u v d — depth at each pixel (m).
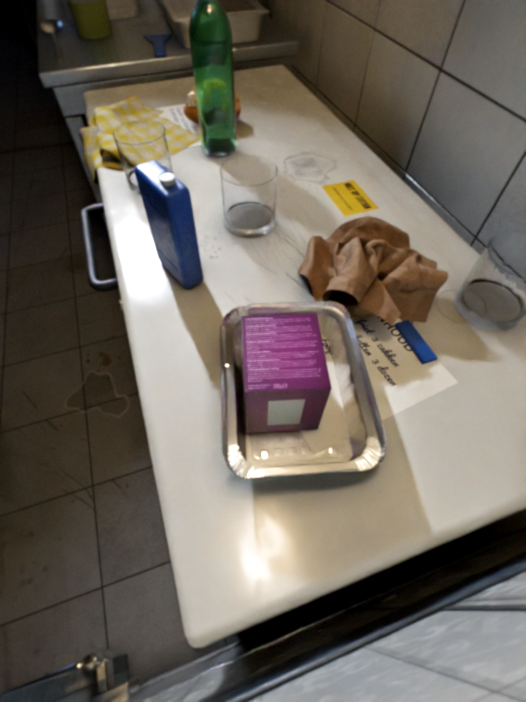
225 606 0.333
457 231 0.765
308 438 0.422
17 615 1.035
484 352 0.492
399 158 0.869
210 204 0.683
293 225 0.647
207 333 0.511
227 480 0.397
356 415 0.410
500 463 0.407
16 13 4.283
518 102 0.581
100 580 1.083
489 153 0.650
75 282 1.782
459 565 0.646
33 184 2.264
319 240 0.576
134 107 0.888
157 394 0.457
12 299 1.720
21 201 2.163
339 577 0.347
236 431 0.388
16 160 2.425
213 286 0.563
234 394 0.413
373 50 0.854
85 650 0.991
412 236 0.629
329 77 1.050
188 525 0.372
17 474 1.259
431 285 0.492
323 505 0.382
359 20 0.874
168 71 1.038
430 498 0.386
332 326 0.485
